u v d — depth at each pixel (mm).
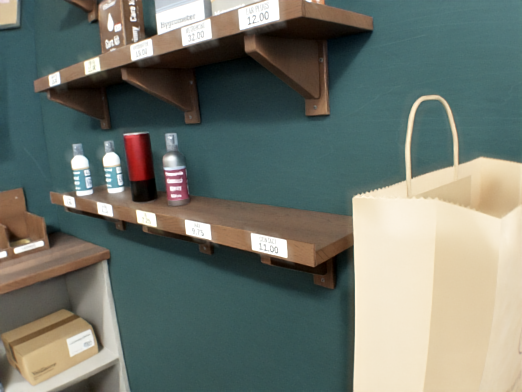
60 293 1603
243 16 509
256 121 770
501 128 489
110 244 1310
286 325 828
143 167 878
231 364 987
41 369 1260
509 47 456
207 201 865
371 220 304
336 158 666
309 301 771
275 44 559
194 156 921
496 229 229
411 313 303
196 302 1036
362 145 630
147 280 1190
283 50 572
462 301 263
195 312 1049
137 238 1180
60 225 1587
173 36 611
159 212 800
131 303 1293
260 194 802
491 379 265
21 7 1377
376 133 610
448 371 280
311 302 768
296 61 596
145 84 781
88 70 814
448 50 514
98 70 785
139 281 1225
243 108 786
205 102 858
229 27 530
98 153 1239
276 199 776
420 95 554
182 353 1137
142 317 1260
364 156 631
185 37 592
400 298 305
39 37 1406
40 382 1256
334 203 687
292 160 730
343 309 720
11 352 1288
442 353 285
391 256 302
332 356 760
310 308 773
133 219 809
